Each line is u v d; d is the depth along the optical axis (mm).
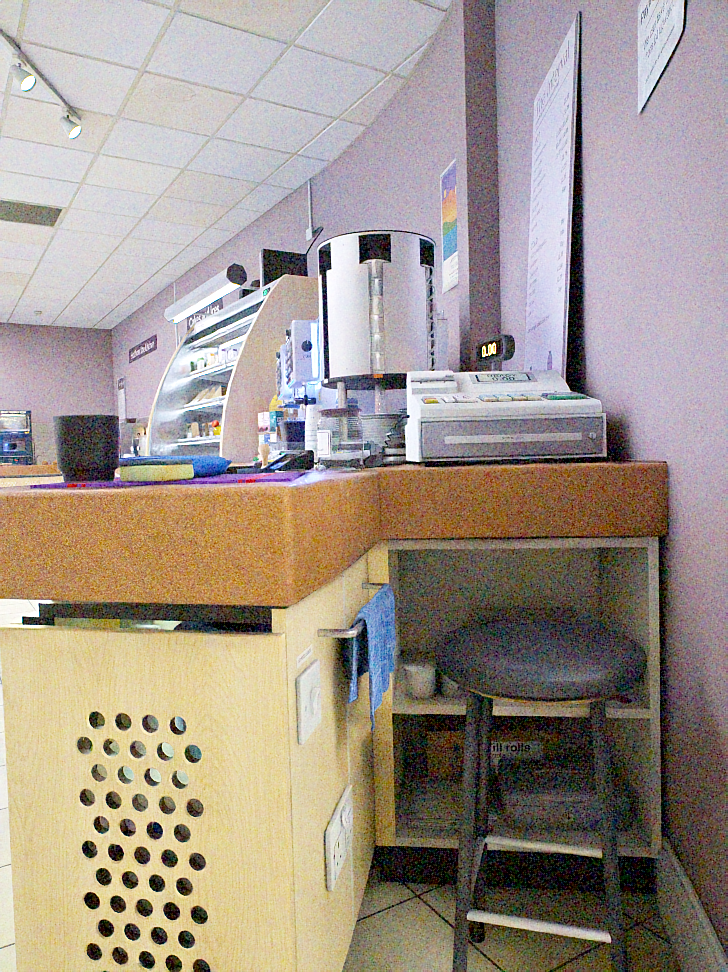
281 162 5109
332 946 1048
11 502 877
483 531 1368
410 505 1384
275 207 5992
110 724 907
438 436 1570
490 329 2895
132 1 3269
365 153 4665
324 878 1011
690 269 1164
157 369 9267
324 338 2238
